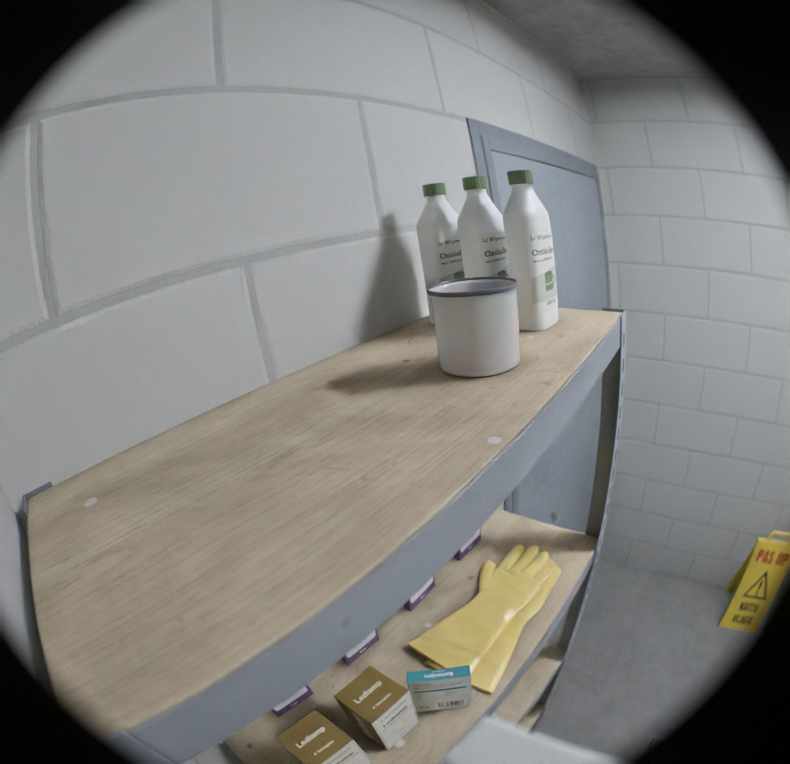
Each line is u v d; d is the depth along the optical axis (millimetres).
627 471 1840
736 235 1088
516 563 647
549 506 1267
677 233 1292
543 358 394
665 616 1520
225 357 425
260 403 403
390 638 557
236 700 126
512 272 473
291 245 464
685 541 1659
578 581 583
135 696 105
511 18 792
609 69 1098
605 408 585
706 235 1195
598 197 1379
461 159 684
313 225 481
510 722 650
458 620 555
